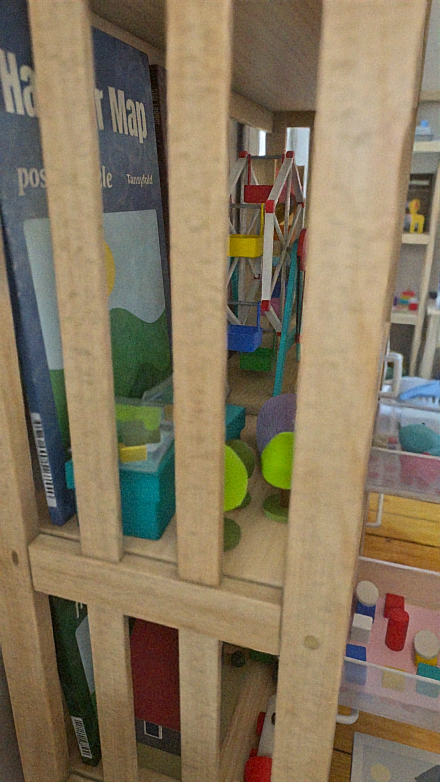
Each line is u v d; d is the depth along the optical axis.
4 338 0.384
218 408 0.345
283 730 0.417
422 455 0.972
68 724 0.611
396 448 1.204
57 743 0.529
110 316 0.517
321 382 0.311
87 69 0.300
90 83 0.304
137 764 0.568
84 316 0.353
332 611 0.364
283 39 0.567
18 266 0.390
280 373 0.706
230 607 0.394
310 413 0.320
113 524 0.407
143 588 0.415
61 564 0.434
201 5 0.270
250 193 0.697
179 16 0.275
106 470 0.392
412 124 1.049
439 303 2.102
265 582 0.403
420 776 0.824
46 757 0.533
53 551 0.433
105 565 0.420
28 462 0.428
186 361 0.341
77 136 0.313
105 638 0.454
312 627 0.374
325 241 0.284
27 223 0.397
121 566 0.417
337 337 0.299
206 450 0.359
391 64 0.248
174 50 0.281
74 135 0.313
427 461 1.021
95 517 0.411
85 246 0.336
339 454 0.323
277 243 0.724
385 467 1.076
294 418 0.536
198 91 0.284
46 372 0.428
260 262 0.844
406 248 2.401
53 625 0.507
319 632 0.373
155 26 0.528
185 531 0.388
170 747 0.569
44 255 0.418
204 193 0.301
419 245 2.380
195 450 0.362
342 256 0.284
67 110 0.310
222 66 0.276
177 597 0.407
